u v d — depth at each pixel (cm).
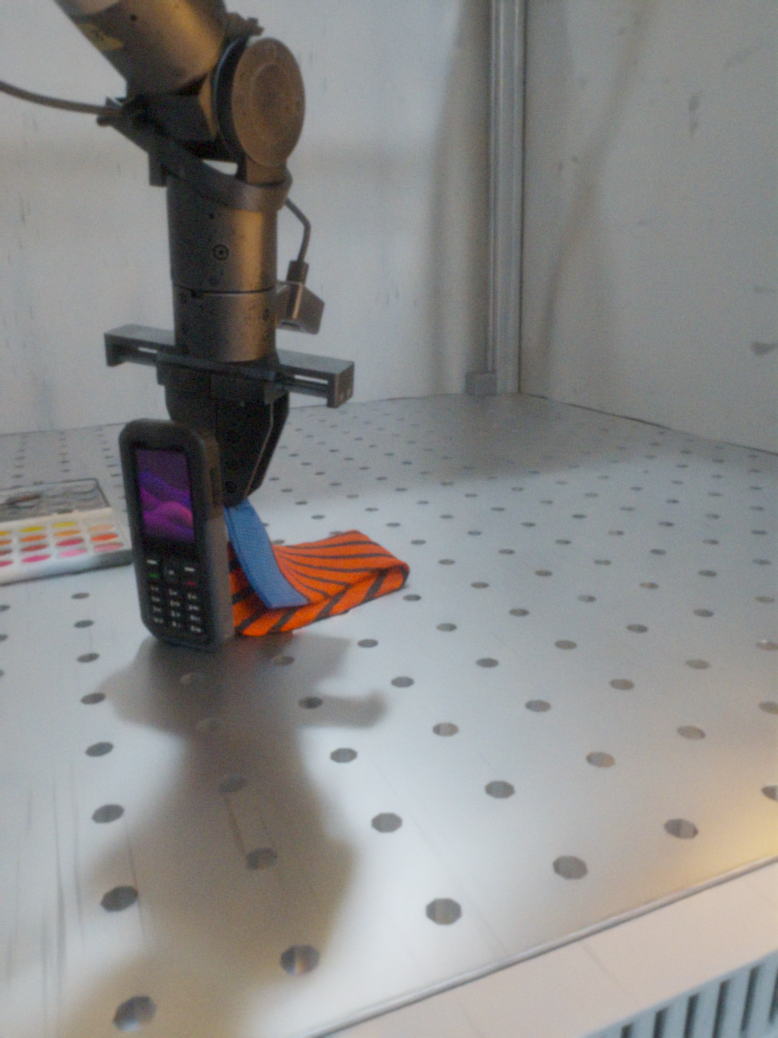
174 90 36.5
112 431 111.6
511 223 128.0
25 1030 22.5
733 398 93.0
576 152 113.5
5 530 66.0
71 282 109.6
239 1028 22.5
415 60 119.3
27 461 94.7
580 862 28.8
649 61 98.4
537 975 24.4
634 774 33.5
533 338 131.6
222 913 26.7
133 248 111.5
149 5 32.0
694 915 26.5
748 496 72.8
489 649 45.0
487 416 115.1
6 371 109.8
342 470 86.2
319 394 44.4
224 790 34.3
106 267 111.2
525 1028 22.6
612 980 24.1
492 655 44.3
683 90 93.9
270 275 43.0
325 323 125.4
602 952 25.1
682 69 93.6
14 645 46.9
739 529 63.9
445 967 24.4
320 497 76.1
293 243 120.1
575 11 109.1
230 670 43.4
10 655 45.7
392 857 29.2
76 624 49.9
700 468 83.2
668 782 32.9
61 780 34.1
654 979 24.1
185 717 38.8
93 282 111.1
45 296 108.8
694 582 53.6
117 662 44.6
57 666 44.2
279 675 42.7
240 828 30.9
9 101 101.2
